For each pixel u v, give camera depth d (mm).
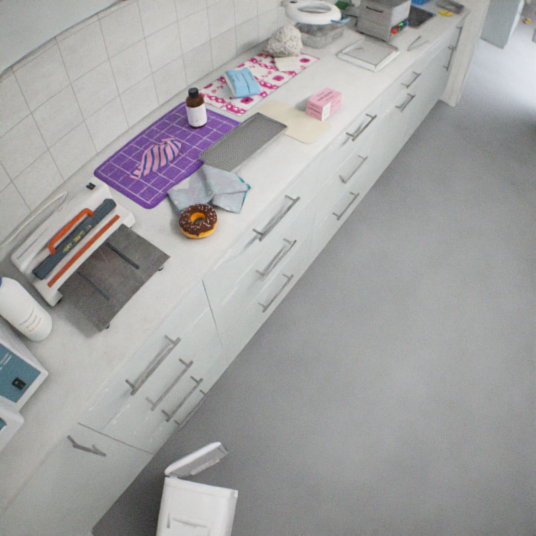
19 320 799
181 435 1643
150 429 1315
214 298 1202
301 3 1097
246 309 1506
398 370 1782
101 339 909
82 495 1091
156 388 1181
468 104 2858
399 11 1527
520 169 2480
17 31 498
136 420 1173
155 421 1316
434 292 1982
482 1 1949
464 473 1517
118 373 895
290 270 1718
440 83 2457
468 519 1401
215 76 1450
